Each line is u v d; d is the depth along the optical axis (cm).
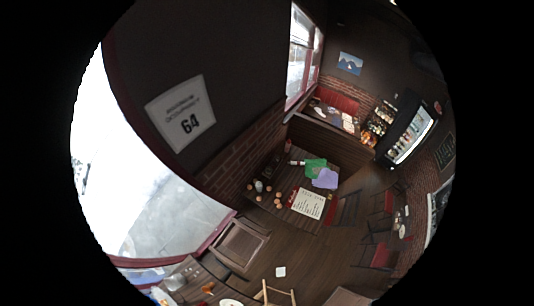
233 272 71.1
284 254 95.0
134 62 7.2
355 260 60.5
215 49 24.4
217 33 20.7
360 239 84.8
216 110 39.0
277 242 108.0
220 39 23.1
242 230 84.0
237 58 33.6
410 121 69.0
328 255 83.1
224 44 25.5
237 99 45.9
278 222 127.8
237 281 62.5
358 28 70.4
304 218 71.9
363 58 113.1
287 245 104.1
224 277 52.0
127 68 6.3
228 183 69.1
